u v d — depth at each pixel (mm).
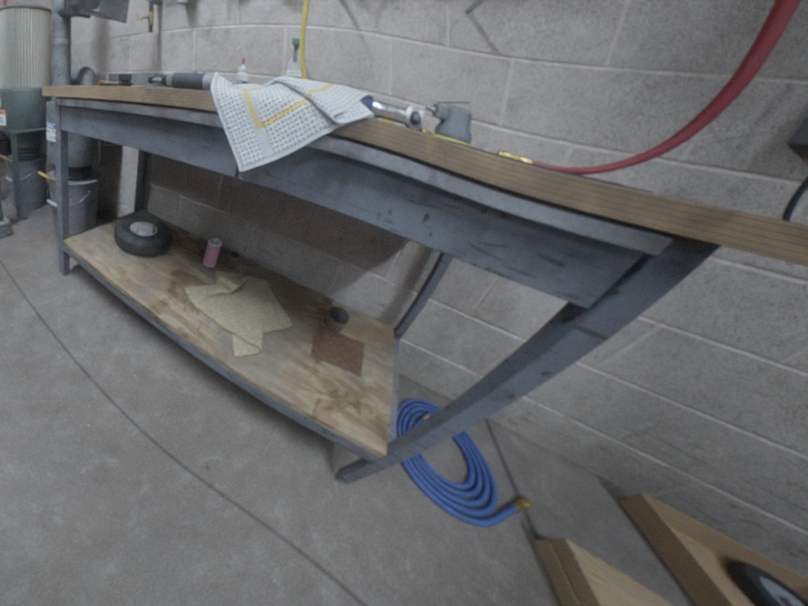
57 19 1158
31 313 999
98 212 1893
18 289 1133
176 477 380
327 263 725
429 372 277
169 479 378
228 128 434
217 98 441
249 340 593
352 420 254
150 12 1088
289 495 227
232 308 731
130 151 1514
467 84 218
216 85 459
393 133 210
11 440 498
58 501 331
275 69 788
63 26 1170
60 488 369
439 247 161
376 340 431
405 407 259
